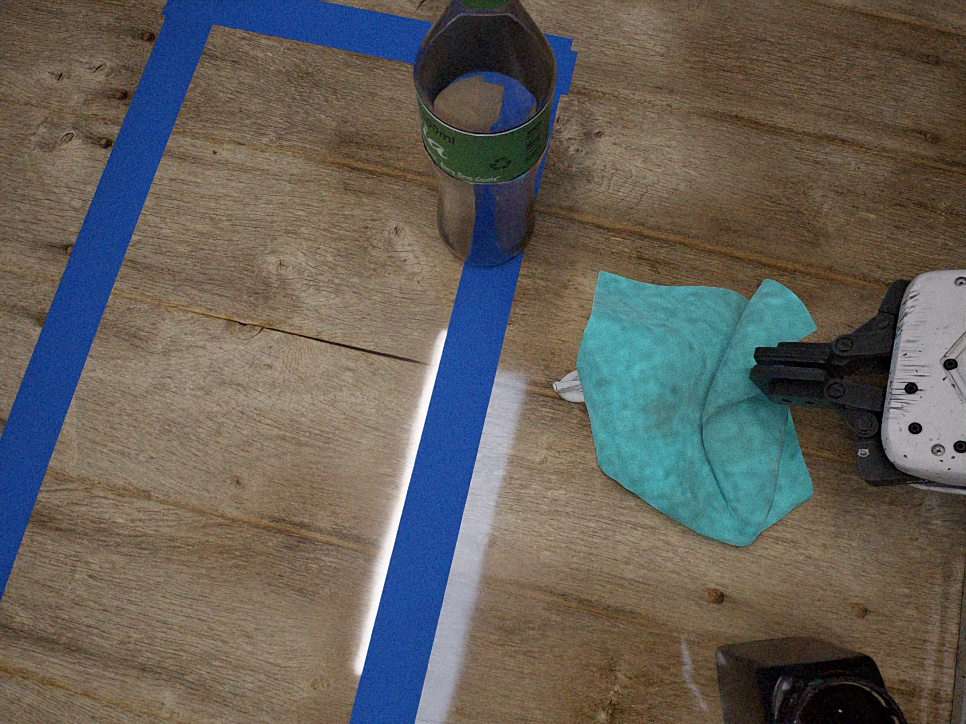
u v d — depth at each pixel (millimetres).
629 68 521
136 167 504
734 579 436
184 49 527
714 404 411
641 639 428
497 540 442
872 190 497
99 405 464
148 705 420
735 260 485
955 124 509
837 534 442
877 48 525
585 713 418
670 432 418
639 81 518
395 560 439
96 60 526
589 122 511
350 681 423
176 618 432
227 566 439
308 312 478
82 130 512
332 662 426
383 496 449
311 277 484
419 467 453
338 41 528
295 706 420
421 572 438
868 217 492
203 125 512
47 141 510
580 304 478
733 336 405
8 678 424
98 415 462
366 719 418
